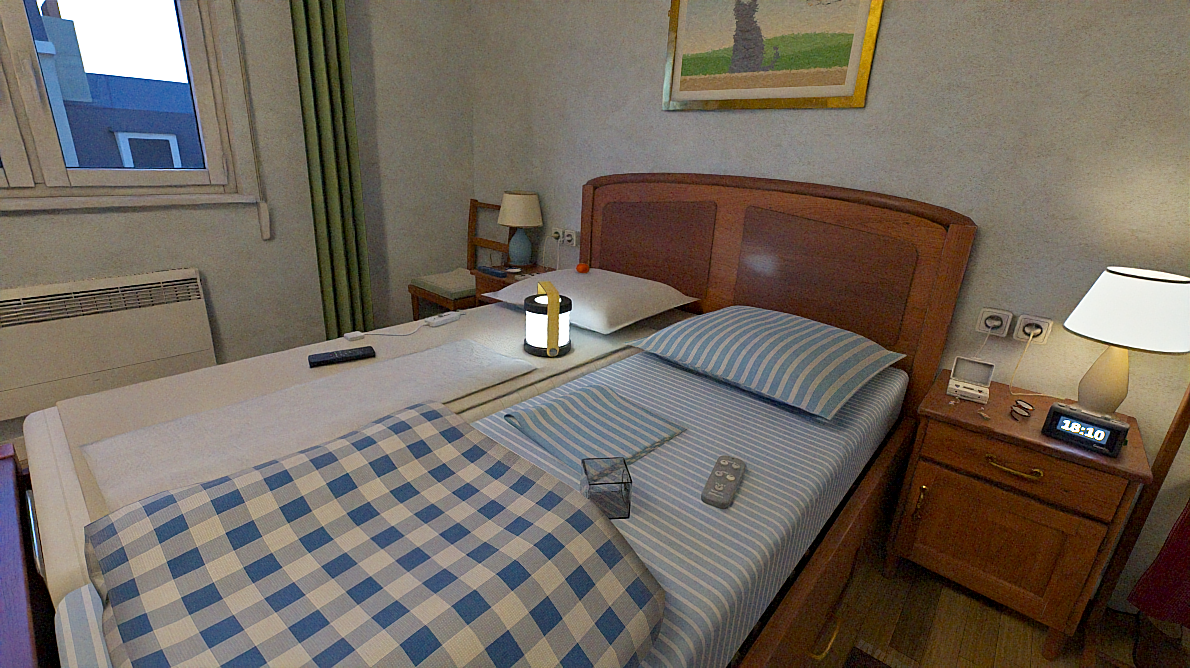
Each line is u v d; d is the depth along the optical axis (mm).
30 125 1758
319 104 2211
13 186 1762
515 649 551
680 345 1510
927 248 1570
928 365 1619
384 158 2636
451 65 2786
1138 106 1267
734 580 796
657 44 2096
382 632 532
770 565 876
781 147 1852
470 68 2875
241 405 1186
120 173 1953
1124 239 1328
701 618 726
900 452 1558
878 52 1601
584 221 2458
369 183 2609
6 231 1739
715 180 1973
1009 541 1303
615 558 686
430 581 602
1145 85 1253
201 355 2166
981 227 1518
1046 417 1246
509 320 1890
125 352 1977
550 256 2763
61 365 1852
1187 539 1135
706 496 957
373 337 1657
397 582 602
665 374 1520
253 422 1123
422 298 2998
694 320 1618
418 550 653
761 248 1910
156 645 505
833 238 1736
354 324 2573
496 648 543
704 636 713
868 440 1326
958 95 1493
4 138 1721
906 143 1600
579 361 1551
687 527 900
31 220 1775
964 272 1529
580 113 2432
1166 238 1280
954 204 1550
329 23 2154
